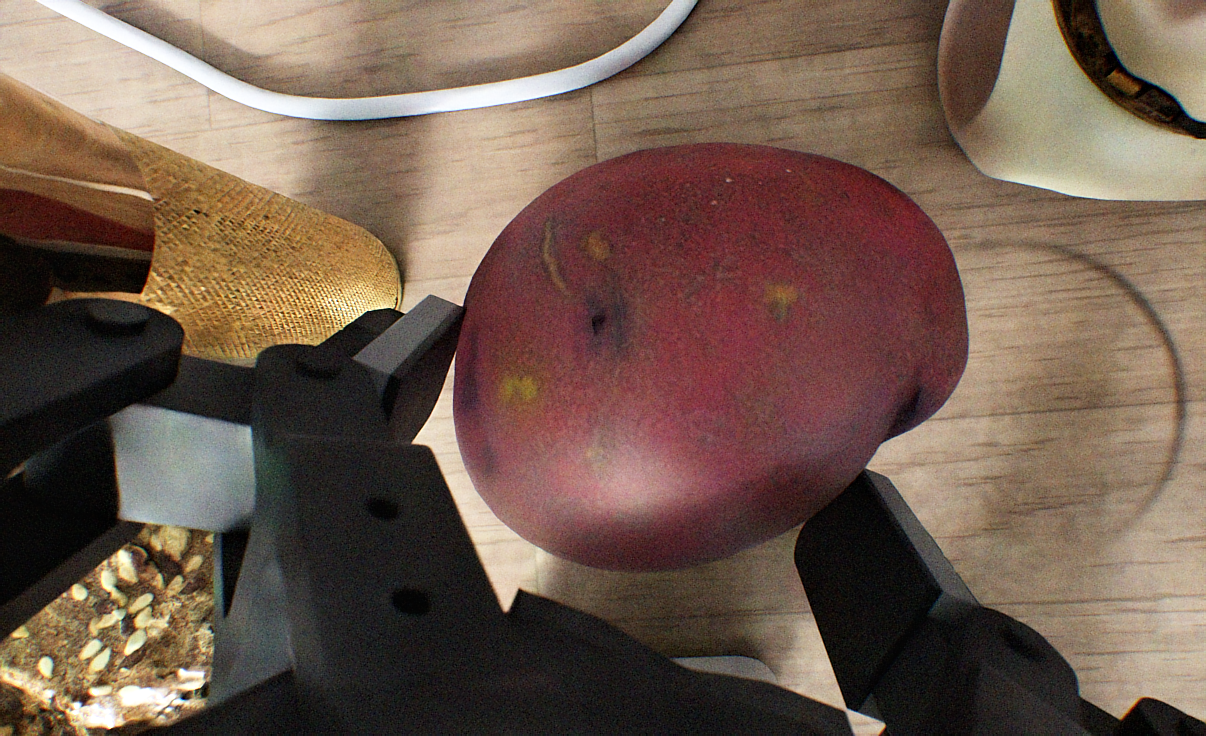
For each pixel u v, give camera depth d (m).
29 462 0.069
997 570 0.152
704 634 0.159
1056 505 0.151
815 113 0.154
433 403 0.120
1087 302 0.149
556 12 0.160
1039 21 0.122
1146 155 0.120
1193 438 0.148
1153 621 0.149
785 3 0.155
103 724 0.135
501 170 0.162
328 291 0.127
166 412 0.067
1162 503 0.149
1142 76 0.097
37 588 0.062
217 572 0.073
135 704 0.136
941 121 0.152
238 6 0.168
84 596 0.138
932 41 0.152
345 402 0.071
